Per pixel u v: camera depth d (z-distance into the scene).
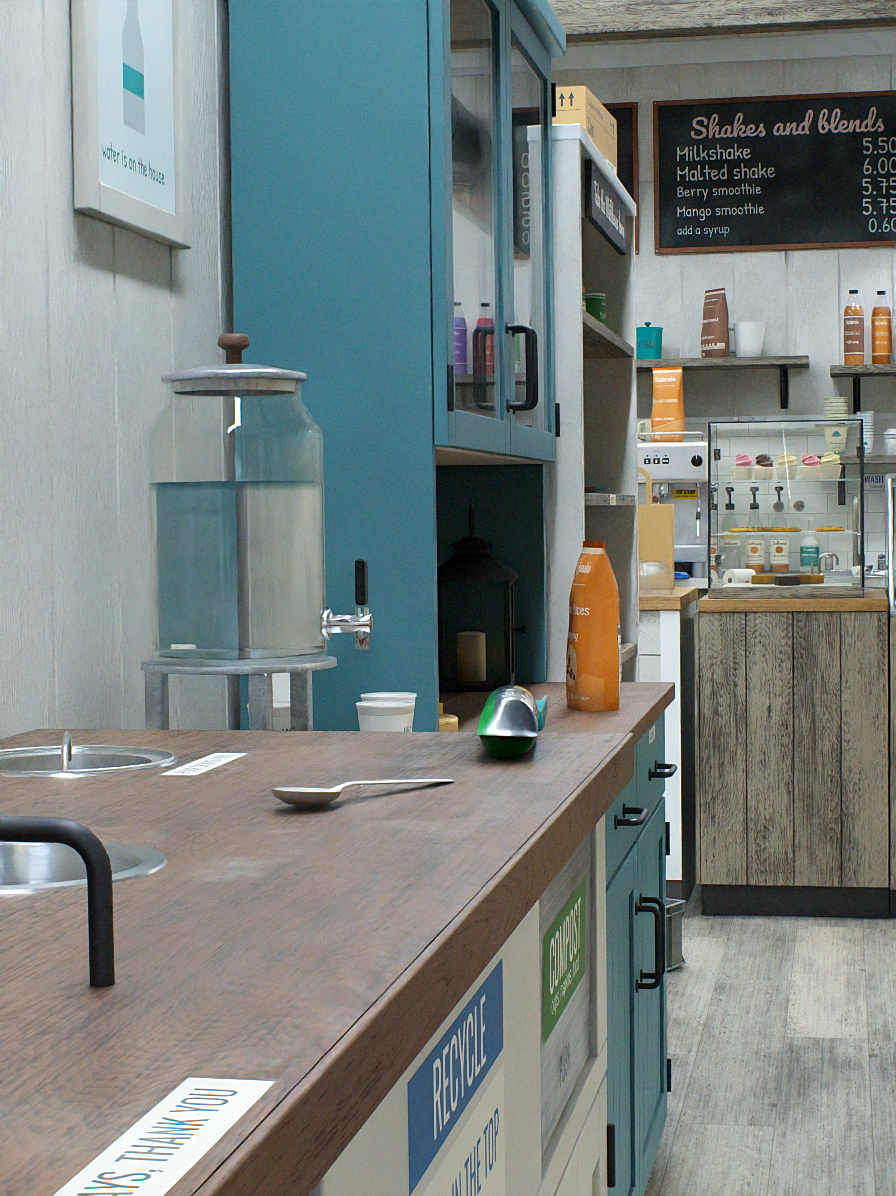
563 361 3.750
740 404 8.087
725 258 8.072
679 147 8.077
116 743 1.911
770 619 5.781
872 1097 4.057
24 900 1.136
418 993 0.955
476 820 1.409
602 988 1.907
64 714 2.181
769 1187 3.528
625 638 4.759
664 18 7.118
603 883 1.918
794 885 5.867
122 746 1.852
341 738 1.929
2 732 2.019
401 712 2.447
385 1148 1.003
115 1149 0.685
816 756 5.773
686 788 6.057
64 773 1.677
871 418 7.838
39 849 1.320
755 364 7.831
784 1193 3.496
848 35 7.928
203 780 1.639
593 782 1.626
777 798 5.799
